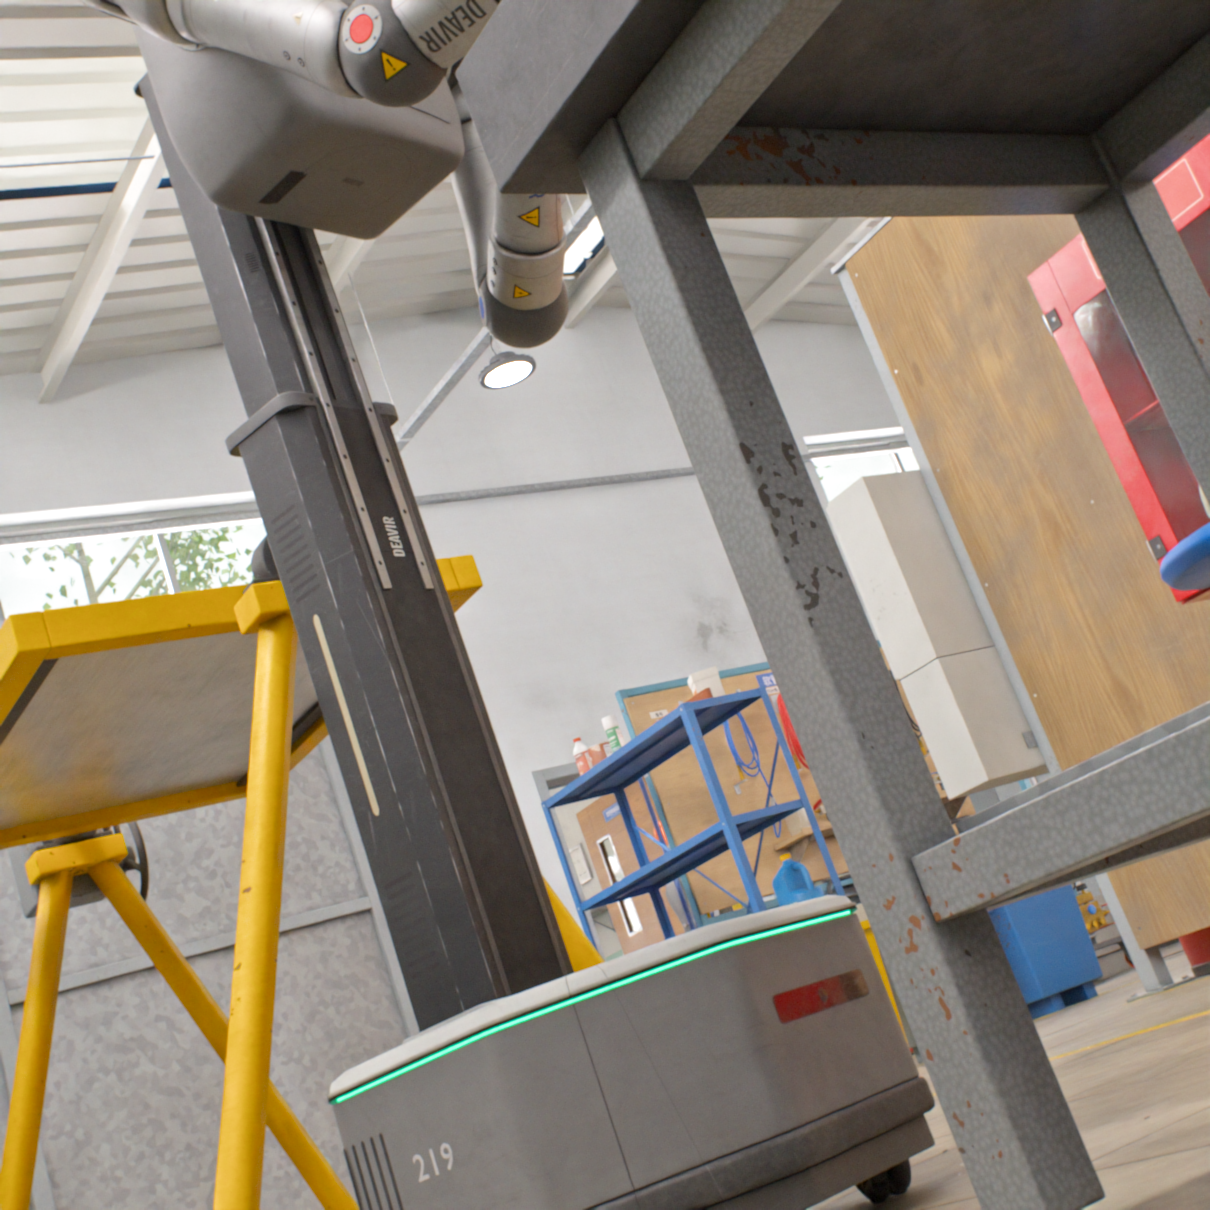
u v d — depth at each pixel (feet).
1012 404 14.131
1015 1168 3.270
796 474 3.698
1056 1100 3.348
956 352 14.541
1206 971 13.777
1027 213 4.735
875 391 43.495
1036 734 14.417
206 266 6.209
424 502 35.101
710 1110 4.545
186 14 5.340
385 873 5.583
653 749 24.131
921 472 15.085
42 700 7.798
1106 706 13.750
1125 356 13.082
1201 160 11.619
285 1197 13.702
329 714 5.748
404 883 5.530
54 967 9.733
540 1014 4.610
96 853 10.029
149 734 8.808
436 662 5.843
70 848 9.969
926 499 14.995
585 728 34.939
